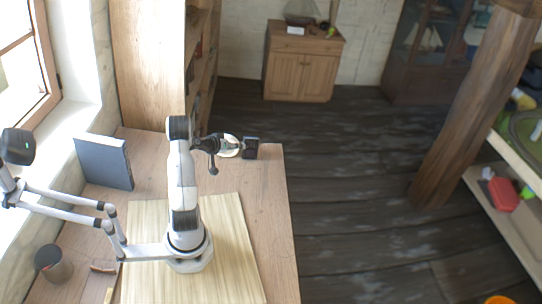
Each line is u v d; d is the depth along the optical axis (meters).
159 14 0.994
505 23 1.199
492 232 1.380
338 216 1.588
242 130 2.322
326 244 1.394
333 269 1.243
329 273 1.221
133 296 0.508
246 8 2.853
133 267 0.579
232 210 0.813
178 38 1.028
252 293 0.565
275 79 2.654
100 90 0.994
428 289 1.092
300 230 1.481
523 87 2.936
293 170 1.954
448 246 1.332
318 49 2.555
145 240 0.662
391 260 1.281
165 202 0.801
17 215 0.519
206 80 2.006
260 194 0.896
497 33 1.245
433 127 2.514
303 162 2.039
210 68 2.370
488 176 1.518
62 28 0.893
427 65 2.646
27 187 0.466
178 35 1.024
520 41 1.150
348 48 3.047
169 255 0.573
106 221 0.475
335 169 1.987
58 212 0.448
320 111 2.684
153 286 0.543
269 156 1.078
